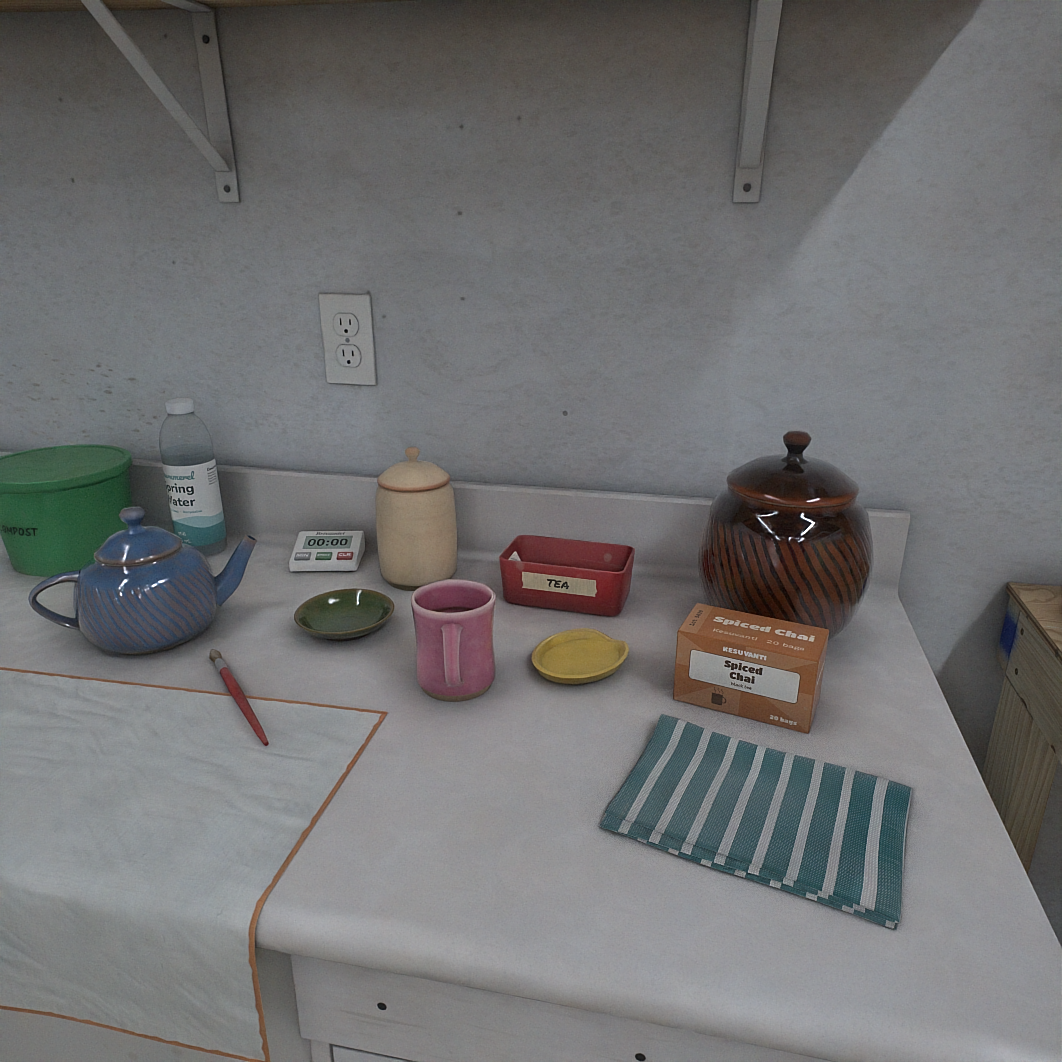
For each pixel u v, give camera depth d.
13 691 0.807
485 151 0.946
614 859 0.598
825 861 0.588
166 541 0.870
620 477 1.051
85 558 1.061
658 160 0.912
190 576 0.866
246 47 0.961
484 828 0.627
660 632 0.915
